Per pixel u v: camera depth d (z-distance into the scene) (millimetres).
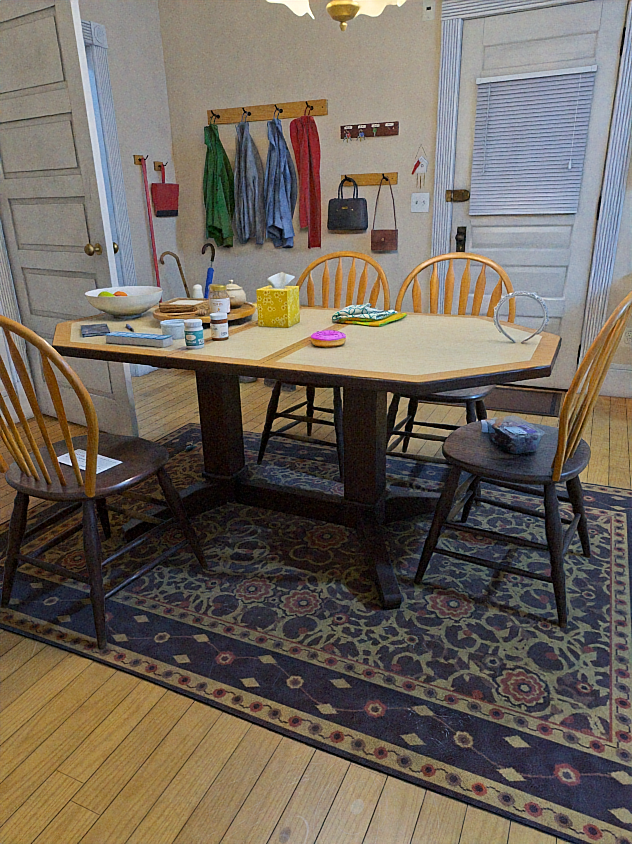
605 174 3279
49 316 3209
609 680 1508
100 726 1416
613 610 1759
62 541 1971
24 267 3186
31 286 3210
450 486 1784
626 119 3165
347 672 1548
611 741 1342
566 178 3357
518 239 3585
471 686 1496
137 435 3102
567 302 3580
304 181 3880
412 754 1319
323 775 1282
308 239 4083
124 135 3915
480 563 1781
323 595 1851
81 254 2879
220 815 1206
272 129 3903
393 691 1486
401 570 1966
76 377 1402
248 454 2902
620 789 1236
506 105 3366
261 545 2128
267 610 1789
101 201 2697
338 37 3642
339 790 1249
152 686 1528
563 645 1626
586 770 1277
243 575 1960
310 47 3728
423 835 1159
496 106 3387
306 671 1555
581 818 1181
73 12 2450
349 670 1555
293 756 1327
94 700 1490
